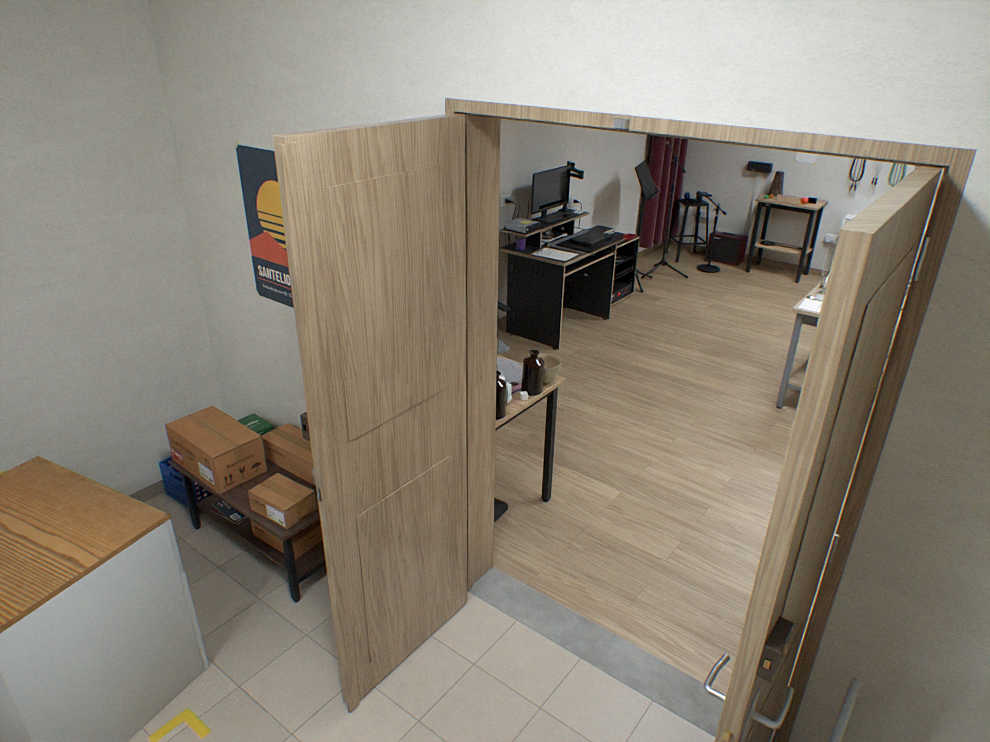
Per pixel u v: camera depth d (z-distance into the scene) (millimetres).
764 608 1298
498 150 2449
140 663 2454
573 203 6333
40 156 2875
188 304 3610
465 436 2708
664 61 1751
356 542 2355
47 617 2085
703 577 3290
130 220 3248
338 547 2268
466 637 2942
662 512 3730
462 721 2583
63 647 2157
